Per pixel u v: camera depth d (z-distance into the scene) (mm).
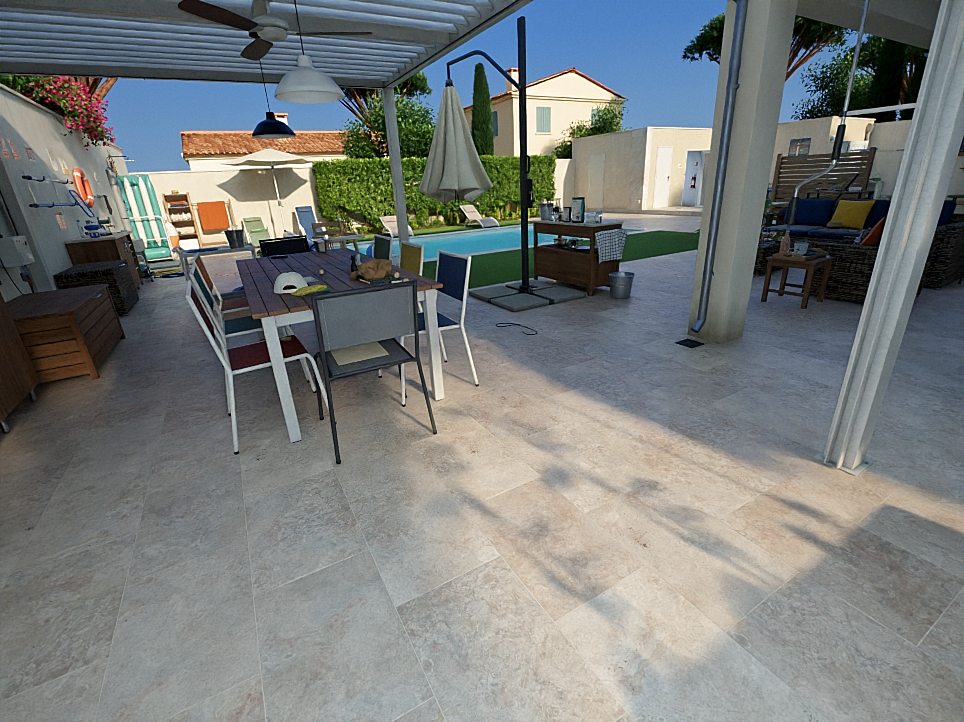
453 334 4032
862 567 1474
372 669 1247
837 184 8798
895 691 1116
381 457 2241
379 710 1146
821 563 1500
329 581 1540
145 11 2986
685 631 1304
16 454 2435
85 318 3508
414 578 1535
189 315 5206
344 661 1272
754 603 1375
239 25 2538
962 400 2465
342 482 2064
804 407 2489
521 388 2909
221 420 2698
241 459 2286
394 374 3234
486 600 1439
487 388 2934
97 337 3676
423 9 3321
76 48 3800
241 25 2543
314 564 1614
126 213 8760
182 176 11764
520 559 1590
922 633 1252
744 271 3344
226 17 2427
